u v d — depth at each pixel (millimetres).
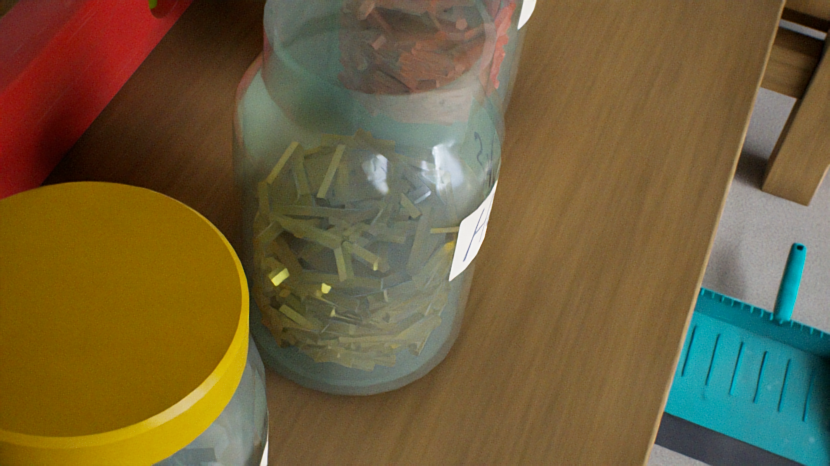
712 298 1502
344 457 374
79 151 446
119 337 243
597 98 497
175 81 476
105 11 434
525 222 447
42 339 241
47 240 257
